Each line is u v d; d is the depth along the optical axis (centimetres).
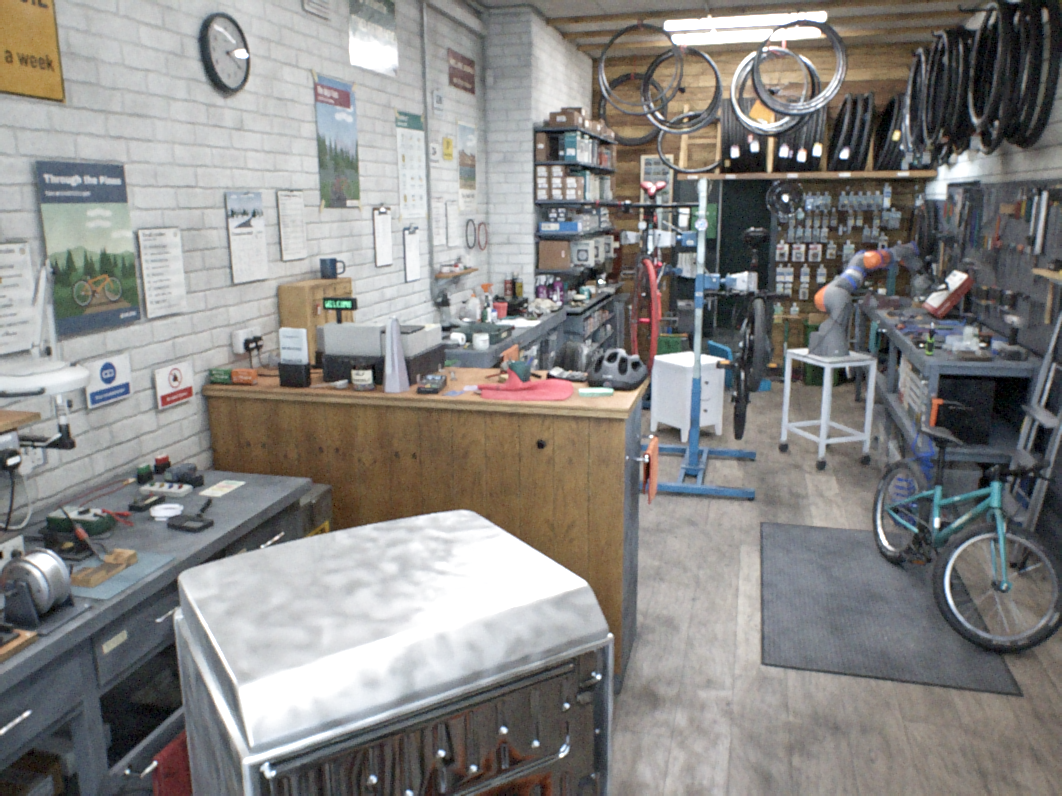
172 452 308.4
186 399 311.9
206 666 165.0
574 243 675.6
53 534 219.5
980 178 596.1
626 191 857.7
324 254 410.1
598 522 296.3
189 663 173.4
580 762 177.9
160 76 292.2
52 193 248.1
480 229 639.4
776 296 570.6
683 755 276.6
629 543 319.3
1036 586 394.3
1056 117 448.3
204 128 316.6
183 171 306.1
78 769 193.2
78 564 212.1
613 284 845.0
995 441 466.5
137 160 283.4
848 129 736.2
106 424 275.8
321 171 402.1
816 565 417.8
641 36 729.9
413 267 515.5
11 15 233.0
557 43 694.0
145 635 205.8
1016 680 317.9
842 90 789.0
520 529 304.6
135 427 288.9
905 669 325.1
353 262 440.2
